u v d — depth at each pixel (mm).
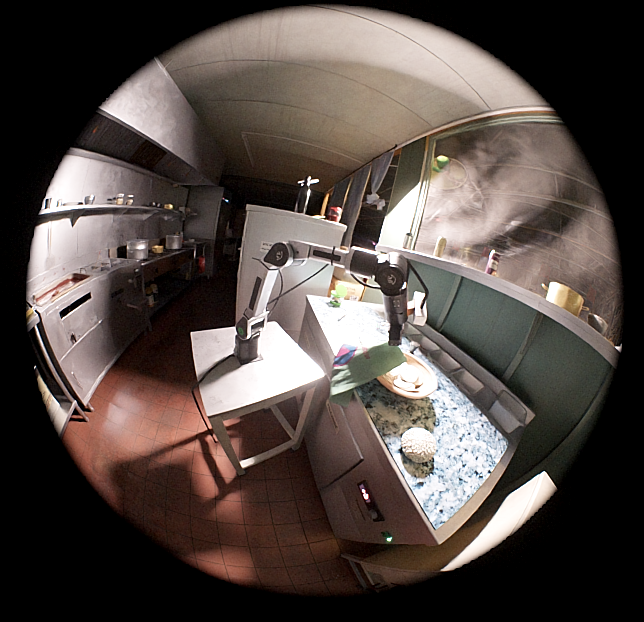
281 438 917
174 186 1671
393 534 127
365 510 248
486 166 1201
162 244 1906
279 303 1261
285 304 1277
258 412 1062
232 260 5113
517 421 290
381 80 466
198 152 1092
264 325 560
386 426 338
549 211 828
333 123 1155
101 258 723
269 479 618
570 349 188
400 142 1197
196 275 2710
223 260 4138
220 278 3503
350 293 1766
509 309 543
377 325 881
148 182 1109
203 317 1965
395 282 313
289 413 1134
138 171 829
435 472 206
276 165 2544
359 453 363
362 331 813
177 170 1450
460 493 134
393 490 212
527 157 497
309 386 554
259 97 748
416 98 535
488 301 666
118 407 477
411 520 126
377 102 720
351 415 448
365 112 889
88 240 483
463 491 136
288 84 609
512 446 198
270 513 410
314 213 4859
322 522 406
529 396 335
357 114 942
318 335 831
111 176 471
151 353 1093
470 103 324
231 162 2387
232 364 507
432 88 373
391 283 318
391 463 244
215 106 744
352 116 987
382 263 314
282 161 2340
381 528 166
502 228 2422
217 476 517
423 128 848
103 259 745
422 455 232
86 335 379
